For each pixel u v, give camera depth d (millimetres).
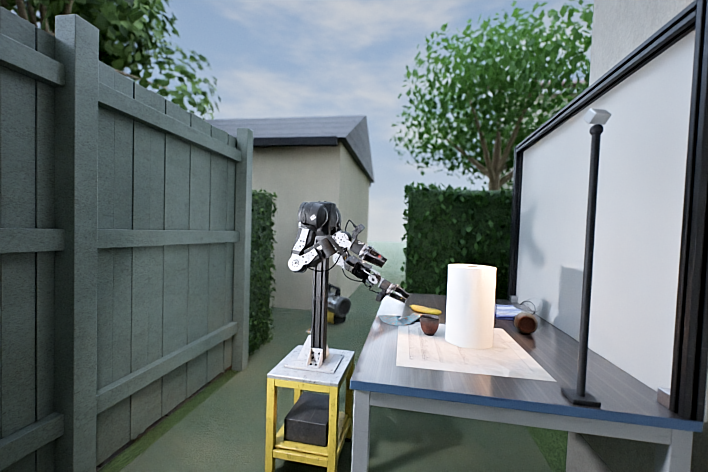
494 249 3007
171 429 1712
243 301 2416
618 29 1172
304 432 1412
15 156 1059
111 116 1388
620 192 1006
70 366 1186
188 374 1957
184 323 1909
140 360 1594
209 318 2145
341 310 3777
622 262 984
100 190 1352
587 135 1211
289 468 1462
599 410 733
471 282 1090
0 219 1028
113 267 1431
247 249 2439
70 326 1181
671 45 823
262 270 2930
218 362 2278
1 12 1009
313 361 1487
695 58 709
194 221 1955
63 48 1152
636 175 938
